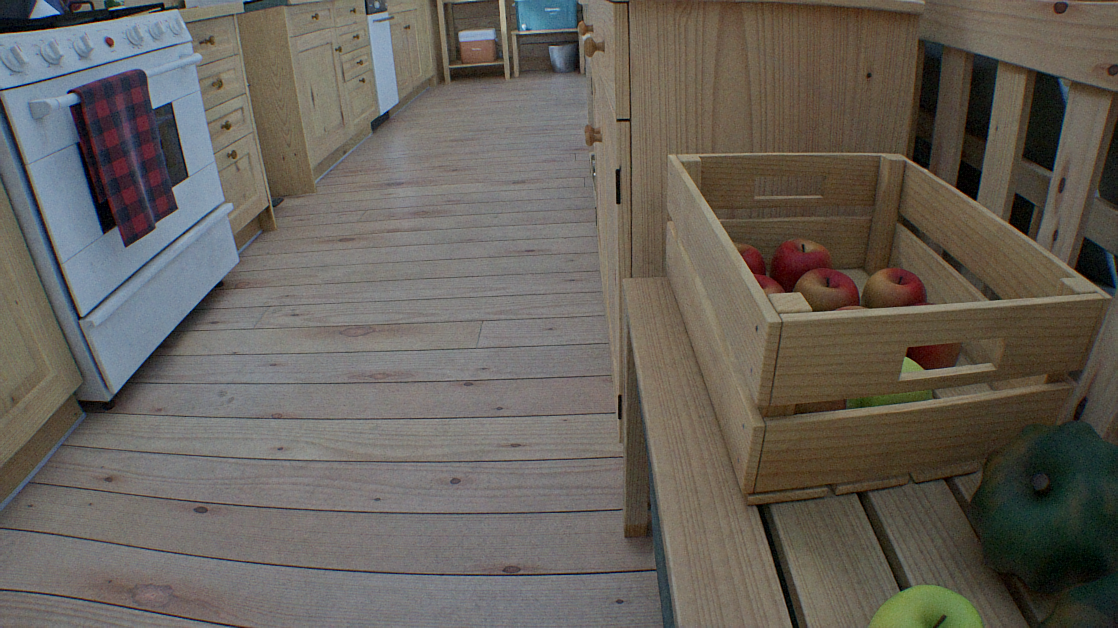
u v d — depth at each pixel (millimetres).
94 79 1178
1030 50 550
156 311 1466
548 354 1489
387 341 1575
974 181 965
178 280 1576
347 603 881
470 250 2060
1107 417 481
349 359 1507
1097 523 282
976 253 544
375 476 1140
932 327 375
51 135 1055
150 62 1394
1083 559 283
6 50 933
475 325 1626
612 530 1005
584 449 1189
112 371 1268
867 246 752
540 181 2681
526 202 2449
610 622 846
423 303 1748
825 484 450
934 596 296
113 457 1171
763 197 726
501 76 5659
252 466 1163
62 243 1104
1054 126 646
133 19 1332
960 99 724
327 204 2599
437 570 943
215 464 1166
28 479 1085
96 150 1133
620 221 863
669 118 784
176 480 1118
